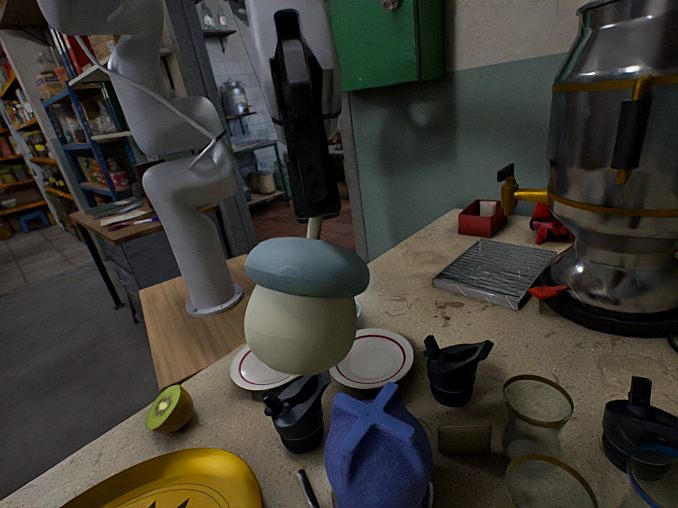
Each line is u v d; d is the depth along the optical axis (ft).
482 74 2.669
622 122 1.072
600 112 1.231
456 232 2.735
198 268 2.326
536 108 2.517
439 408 1.292
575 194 1.414
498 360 1.465
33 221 18.485
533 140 2.611
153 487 1.156
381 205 3.882
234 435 1.311
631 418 0.902
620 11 1.148
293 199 0.772
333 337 0.731
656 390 1.234
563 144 1.402
